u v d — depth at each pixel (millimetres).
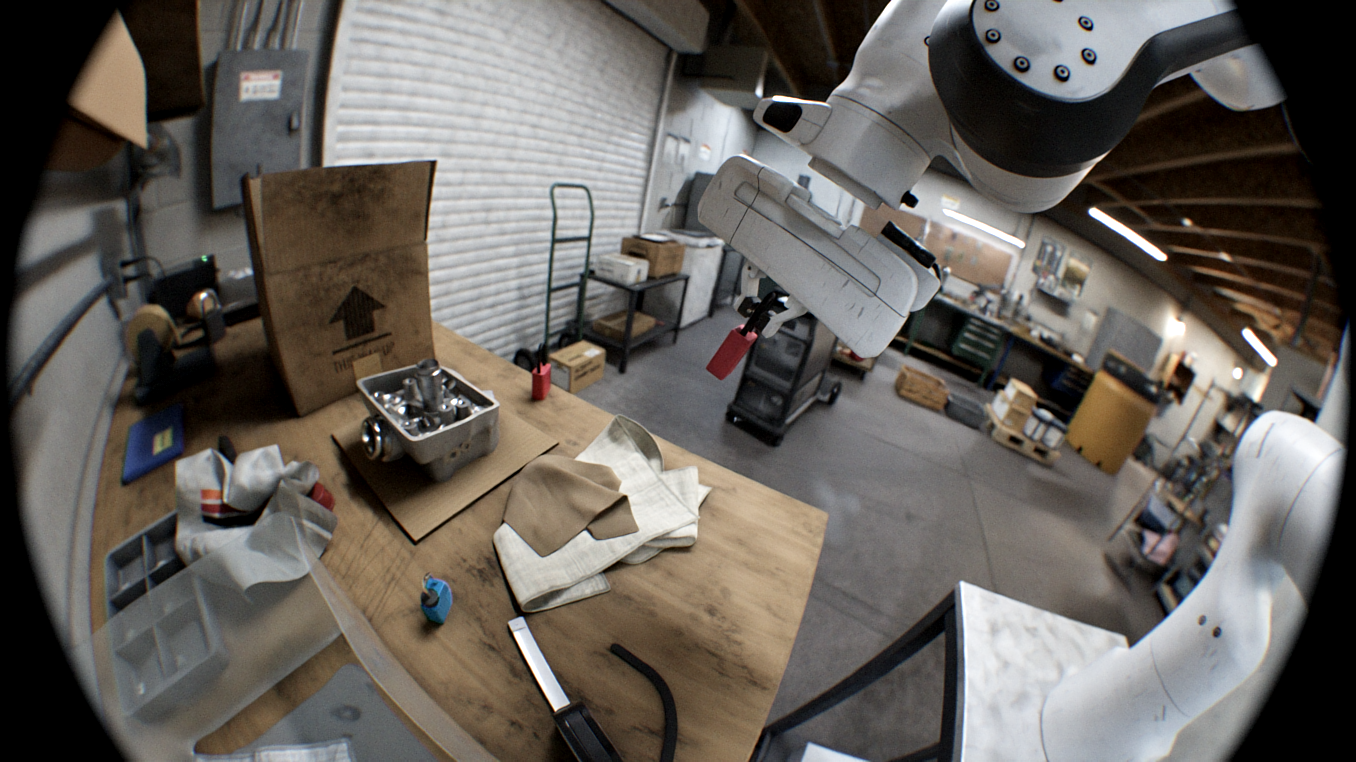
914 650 391
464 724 173
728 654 270
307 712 123
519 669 225
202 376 348
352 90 867
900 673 956
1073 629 264
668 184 3340
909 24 143
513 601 277
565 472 382
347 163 1006
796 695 899
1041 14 55
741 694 238
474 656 222
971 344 3859
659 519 381
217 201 572
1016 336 3552
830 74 3609
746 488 469
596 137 2226
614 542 347
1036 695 200
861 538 1561
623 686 232
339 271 375
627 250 2574
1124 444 2364
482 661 221
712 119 3516
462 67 1219
